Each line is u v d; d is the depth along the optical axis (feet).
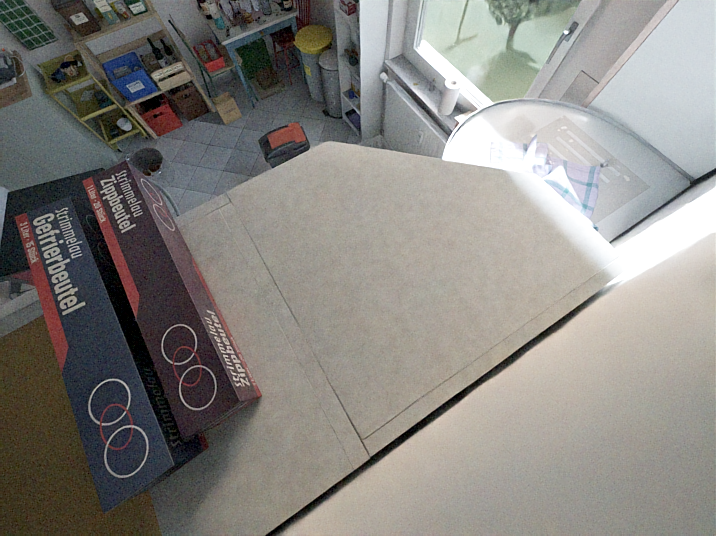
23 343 1.029
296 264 1.109
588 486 0.343
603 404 0.468
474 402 0.848
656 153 2.487
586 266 1.071
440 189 1.208
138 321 0.866
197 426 0.762
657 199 2.337
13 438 0.925
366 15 6.473
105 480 0.709
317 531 0.692
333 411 0.927
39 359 1.006
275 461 0.883
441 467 0.607
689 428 0.331
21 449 0.914
